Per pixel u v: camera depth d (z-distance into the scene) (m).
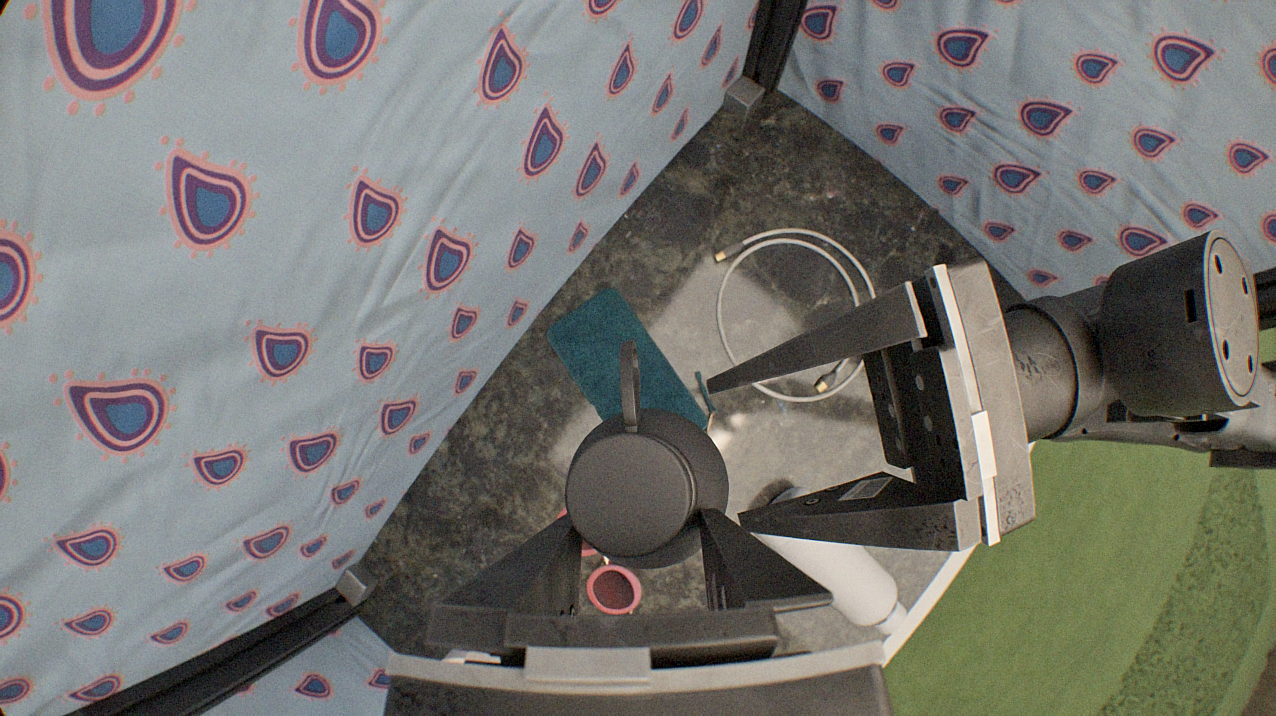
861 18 0.380
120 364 0.110
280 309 0.194
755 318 0.549
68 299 0.073
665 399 0.519
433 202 0.255
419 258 0.280
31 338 0.058
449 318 0.370
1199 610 1.082
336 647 0.445
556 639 0.080
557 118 0.302
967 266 0.141
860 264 0.552
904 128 0.478
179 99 0.083
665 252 0.558
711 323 0.549
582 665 0.076
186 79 0.081
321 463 0.317
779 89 0.576
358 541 0.488
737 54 0.481
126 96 0.062
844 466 0.531
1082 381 0.135
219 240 0.137
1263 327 0.155
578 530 0.156
